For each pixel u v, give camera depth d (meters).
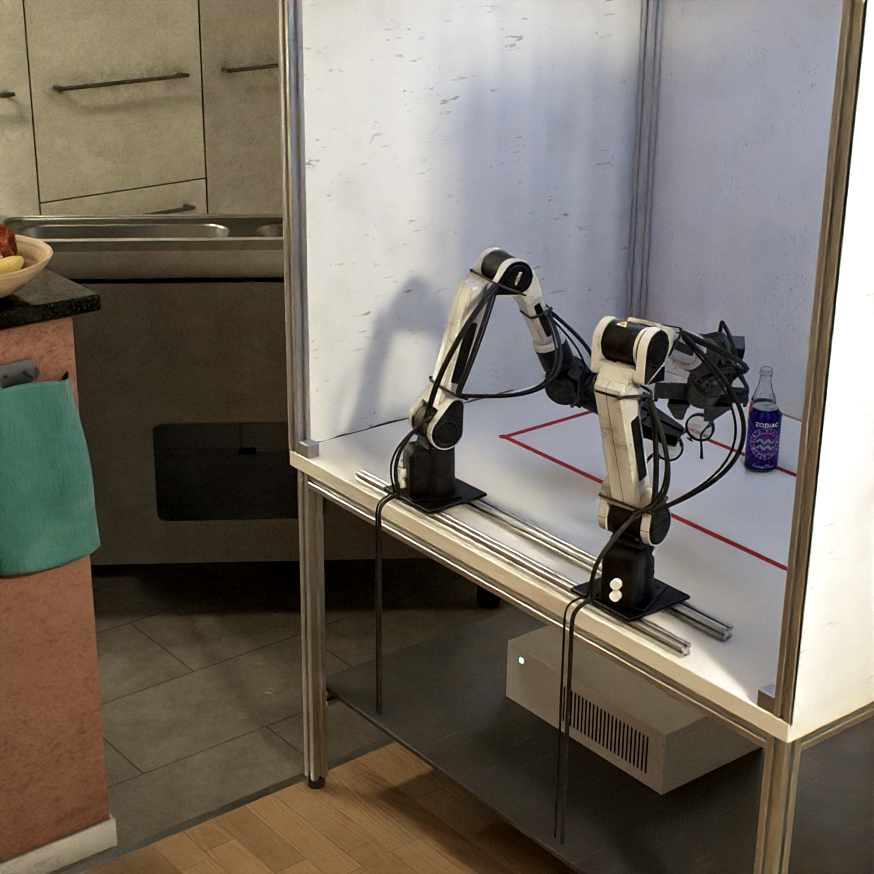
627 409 2.311
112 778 3.366
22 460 2.743
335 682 3.282
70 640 2.953
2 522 2.748
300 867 3.096
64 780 3.037
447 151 3.119
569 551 2.649
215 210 5.050
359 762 3.431
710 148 3.294
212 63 4.893
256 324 3.752
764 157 3.185
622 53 3.316
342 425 3.159
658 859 2.750
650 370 2.295
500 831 3.209
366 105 2.966
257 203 5.140
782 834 2.300
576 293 3.438
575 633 2.538
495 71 3.129
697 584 2.582
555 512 2.834
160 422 3.823
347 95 2.934
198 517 4.083
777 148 3.155
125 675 3.756
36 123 4.595
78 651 2.971
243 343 3.766
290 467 4.389
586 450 3.101
